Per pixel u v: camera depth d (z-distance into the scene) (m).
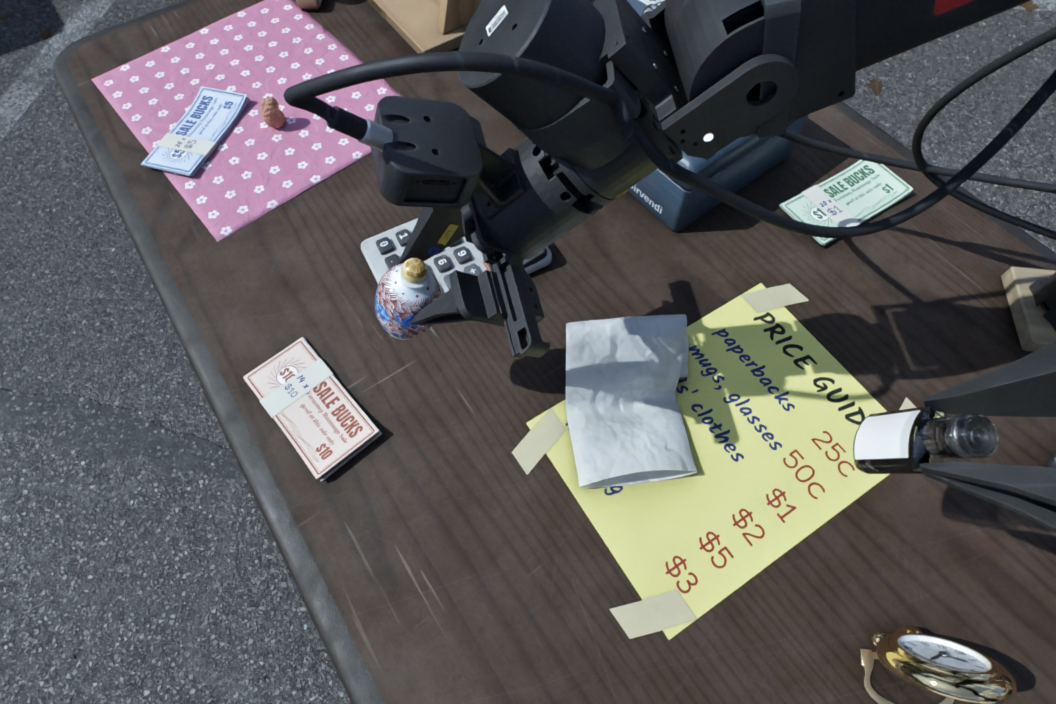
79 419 1.325
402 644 0.435
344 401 0.523
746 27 0.238
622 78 0.261
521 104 0.261
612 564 0.459
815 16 0.236
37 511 1.229
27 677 1.085
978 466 0.266
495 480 0.492
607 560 0.460
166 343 1.414
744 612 0.441
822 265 0.590
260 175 0.658
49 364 1.392
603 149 0.287
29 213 1.613
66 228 1.587
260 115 0.703
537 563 0.460
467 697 0.418
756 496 0.482
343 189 0.647
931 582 0.449
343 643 0.436
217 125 0.689
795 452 0.499
